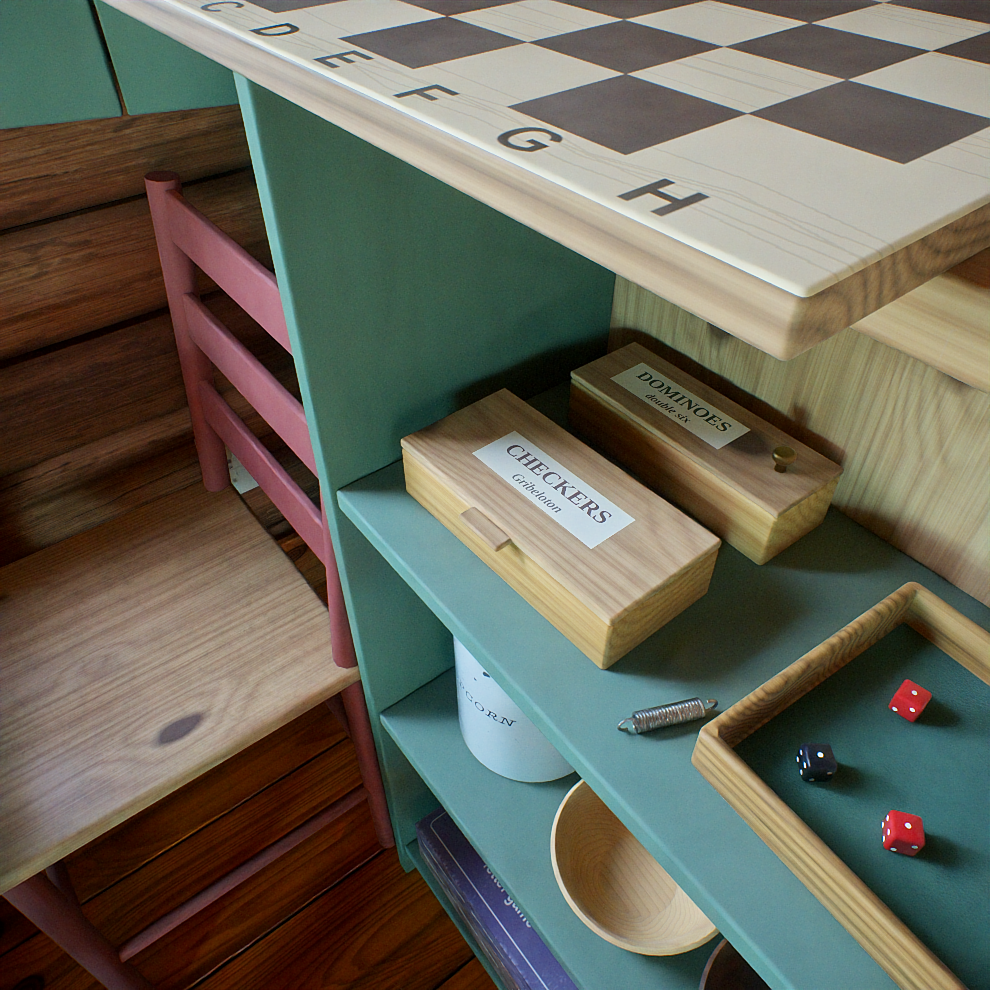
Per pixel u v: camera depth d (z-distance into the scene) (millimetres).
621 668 495
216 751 772
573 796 705
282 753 1261
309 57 224
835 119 184
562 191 161
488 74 211
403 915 1085
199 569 941
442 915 1085
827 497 558
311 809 1195
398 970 1037
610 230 155
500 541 505
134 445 1153
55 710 806
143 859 1143
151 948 1059
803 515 549
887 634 502
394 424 617
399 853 1097
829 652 463
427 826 971
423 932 1070
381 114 201
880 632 500
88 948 828
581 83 205
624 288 680
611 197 154
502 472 550
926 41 230
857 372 533
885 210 148
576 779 781
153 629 878
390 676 812
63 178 899
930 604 489
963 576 534
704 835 419
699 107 191
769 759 442
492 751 758
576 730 464
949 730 454
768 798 398
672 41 232
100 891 1114
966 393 479
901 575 547
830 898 383
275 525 1428
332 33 242
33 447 1048
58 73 691
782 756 443
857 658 490
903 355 501
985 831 412
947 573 543
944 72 208
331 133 456
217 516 1006
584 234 161
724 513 559
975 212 151
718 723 429
